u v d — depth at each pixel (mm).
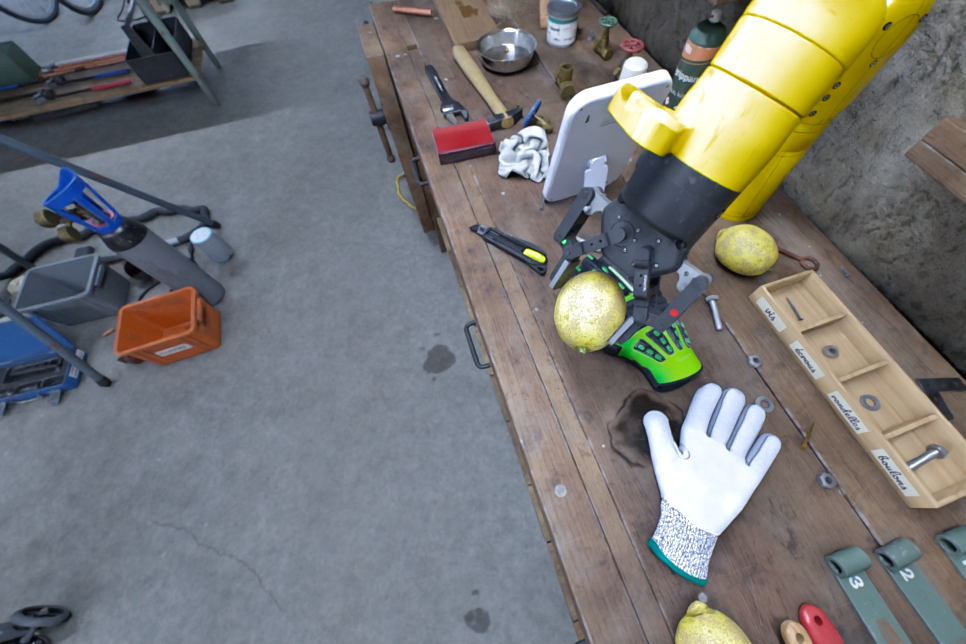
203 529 1249
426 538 1215
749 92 210
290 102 2357
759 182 581
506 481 1287
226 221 1899
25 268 1798
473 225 662
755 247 548
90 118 2347
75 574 1201
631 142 592
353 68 2513
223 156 2135
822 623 386
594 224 664
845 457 473
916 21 391
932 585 409
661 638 396
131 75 2231
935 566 417
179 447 1378
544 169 705
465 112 805
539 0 1052
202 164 2109
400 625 1112
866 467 466
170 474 1334
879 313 565
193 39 2405
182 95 2431
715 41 644
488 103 814
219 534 1240
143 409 1450
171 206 1655
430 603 1135
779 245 630
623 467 476
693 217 257
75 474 1345
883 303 572
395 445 1356
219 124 2275
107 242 1266
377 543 1213
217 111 2338
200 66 2267
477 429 1373
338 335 1573
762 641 392
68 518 1278
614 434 495
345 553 1203
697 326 564
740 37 210
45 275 1600
